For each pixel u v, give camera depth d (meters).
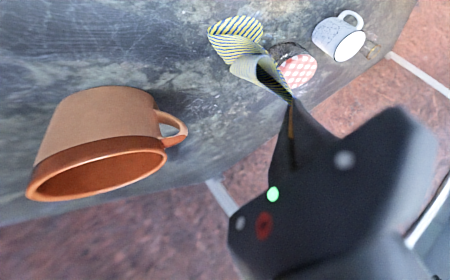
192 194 0.210
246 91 0.250
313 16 0.259
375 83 0.778
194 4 0.096
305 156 0.061
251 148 0.418
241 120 0.288
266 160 0.433
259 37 0.198
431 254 0.535
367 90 0.741
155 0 0.064
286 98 0.134
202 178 0.265
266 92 0.305
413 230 0.318
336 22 0.280
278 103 0.377
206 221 0.175
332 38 0.266
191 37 0.113
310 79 0.427
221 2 0.119
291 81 0.244
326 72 0.476
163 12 0.075
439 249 0.543
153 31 0.075
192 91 0.149
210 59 0.151
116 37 0.051
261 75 0.170
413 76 0.859
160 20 0.076
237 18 0.149
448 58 0.689
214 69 0.165
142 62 0.077
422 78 0.855
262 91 0.291
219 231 0.176
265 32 0.203
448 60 0.696
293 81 0.249
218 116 0.219
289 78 0.234
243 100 0.257
